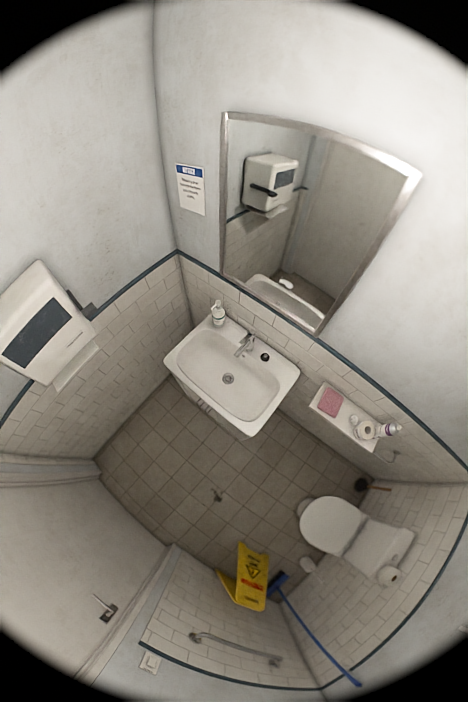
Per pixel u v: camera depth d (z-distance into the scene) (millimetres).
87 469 1280
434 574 341
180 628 402
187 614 530
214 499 1442
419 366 542
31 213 349
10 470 565
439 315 393
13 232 332
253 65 183
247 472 1555
